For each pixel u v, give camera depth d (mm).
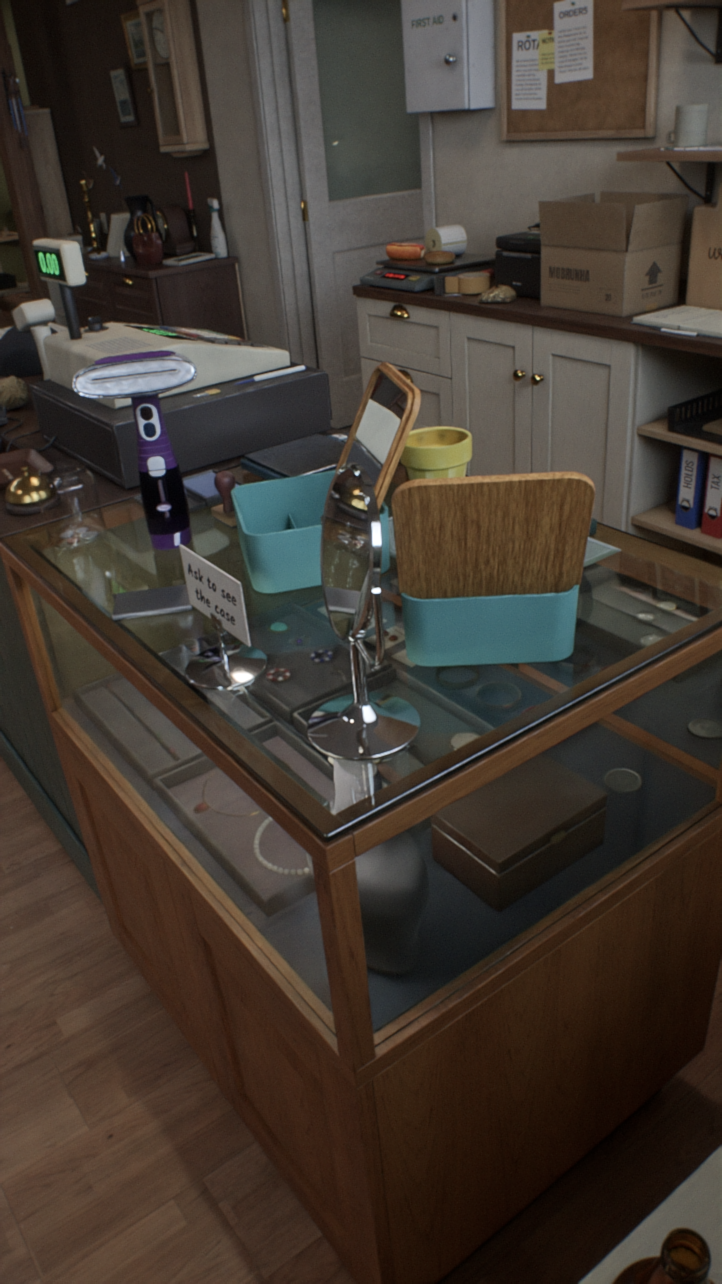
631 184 2688
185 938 1303
